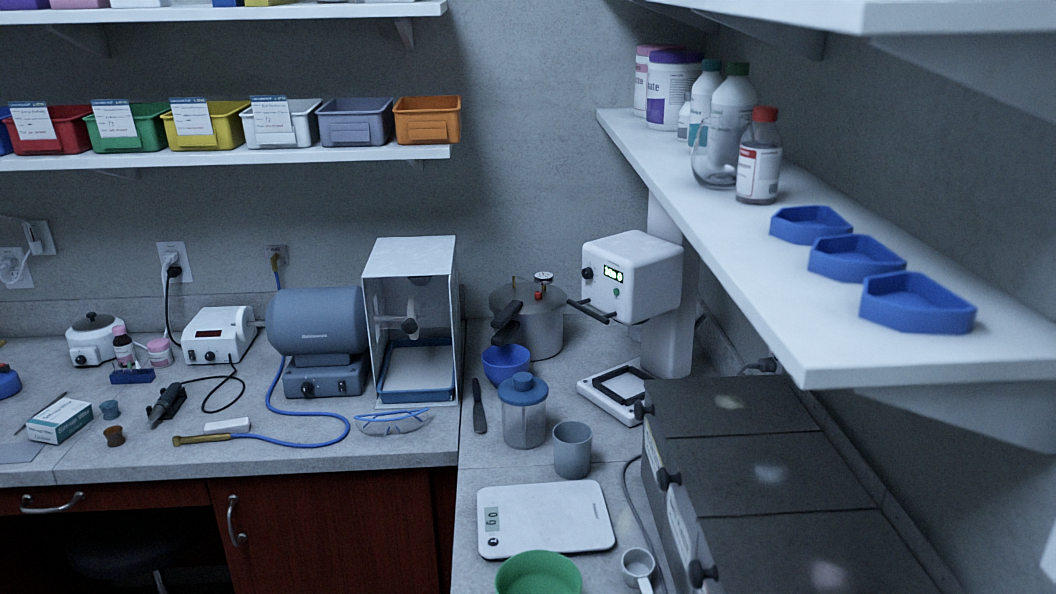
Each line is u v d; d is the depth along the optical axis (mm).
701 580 836
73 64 1642
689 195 1054
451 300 1466
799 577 837
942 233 827
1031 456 701
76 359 1707
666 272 1394
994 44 575
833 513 935
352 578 1559
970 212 777
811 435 1092
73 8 1424
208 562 2216
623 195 1844
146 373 1660
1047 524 683
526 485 1284
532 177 1811
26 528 1793
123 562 1624
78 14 1364
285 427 1493
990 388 627
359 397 1595
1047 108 599
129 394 1622
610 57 1703
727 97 1097
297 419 1520
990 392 628
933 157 839
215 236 1827
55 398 1612
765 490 978
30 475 1379
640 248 1398
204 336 1715
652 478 1224
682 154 1291
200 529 1735
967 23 488
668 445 1077
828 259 758
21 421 1529
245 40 1642
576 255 1904
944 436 838
